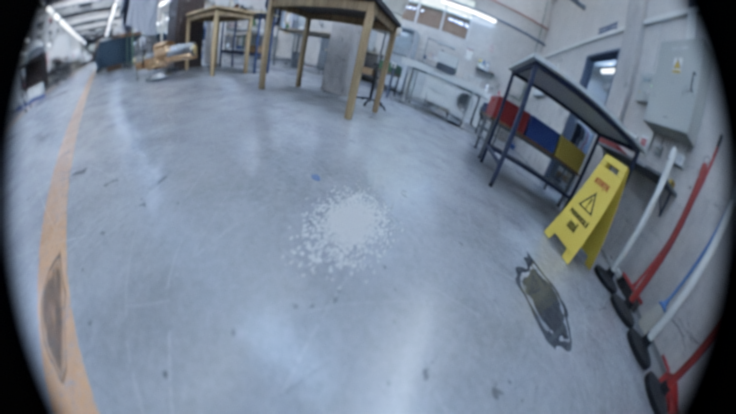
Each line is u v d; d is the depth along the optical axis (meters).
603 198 0.669
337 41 2.201
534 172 1.610
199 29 2.300
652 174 0.601
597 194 0.712
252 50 2.653
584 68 1.868
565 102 1.211
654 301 0.449
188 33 2.078
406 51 4.931
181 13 1.857
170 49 1.530
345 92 2.505
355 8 1.237
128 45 2.496
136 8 1.710
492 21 3.904
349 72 2.388
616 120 0.700
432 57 4.837
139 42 1.277
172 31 1.950
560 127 2.520
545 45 3.475
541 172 2.925
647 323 0.376
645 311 0.504
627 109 1.012
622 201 1.032
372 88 2.356
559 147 1.509
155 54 1.456
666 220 0.484
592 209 0.724
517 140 4.497
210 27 2.920
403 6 1.844
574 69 2.170
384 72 1.882
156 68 1.558
